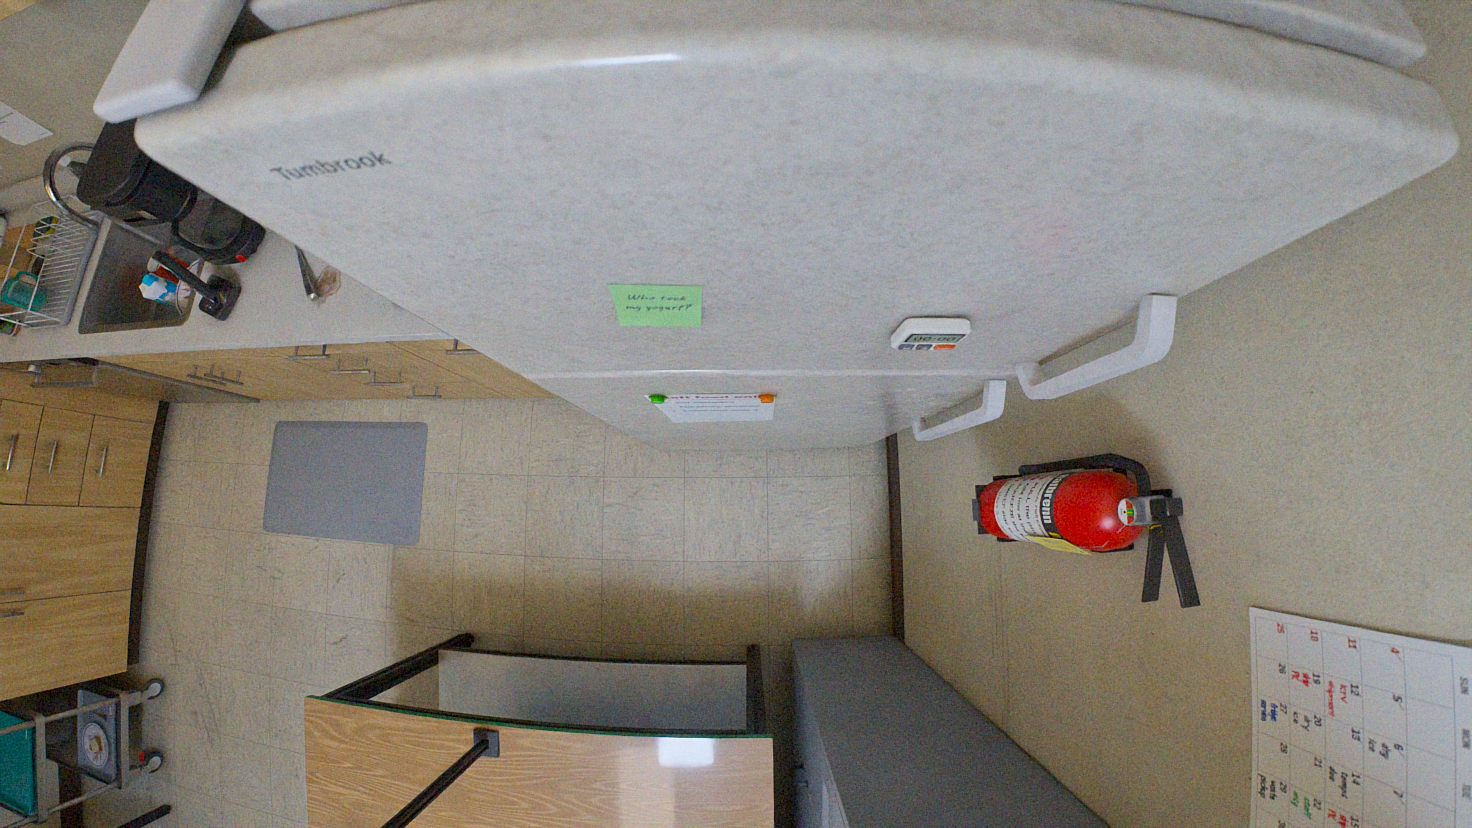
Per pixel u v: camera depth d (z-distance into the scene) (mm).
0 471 1121
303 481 1777
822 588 1701
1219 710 424
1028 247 315
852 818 645
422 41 174
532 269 349
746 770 925
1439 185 242
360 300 976
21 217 1082
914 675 1243
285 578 1699
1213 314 464
